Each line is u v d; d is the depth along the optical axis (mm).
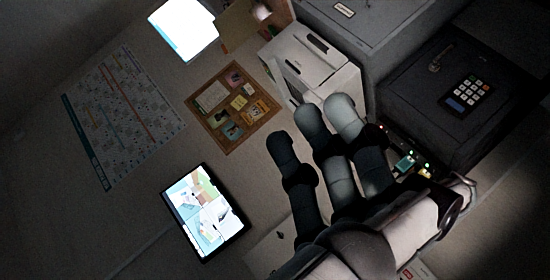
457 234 1532
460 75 1375
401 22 1326
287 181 188
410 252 102
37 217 2250
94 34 2639
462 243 1512
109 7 2576
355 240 90
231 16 1928
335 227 96
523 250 1429
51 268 2062
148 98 2377
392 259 91
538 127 1604
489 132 1269
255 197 1873
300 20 1579
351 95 1489
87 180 2248
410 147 1481
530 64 1311
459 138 1281
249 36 2154
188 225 1803
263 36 2243
